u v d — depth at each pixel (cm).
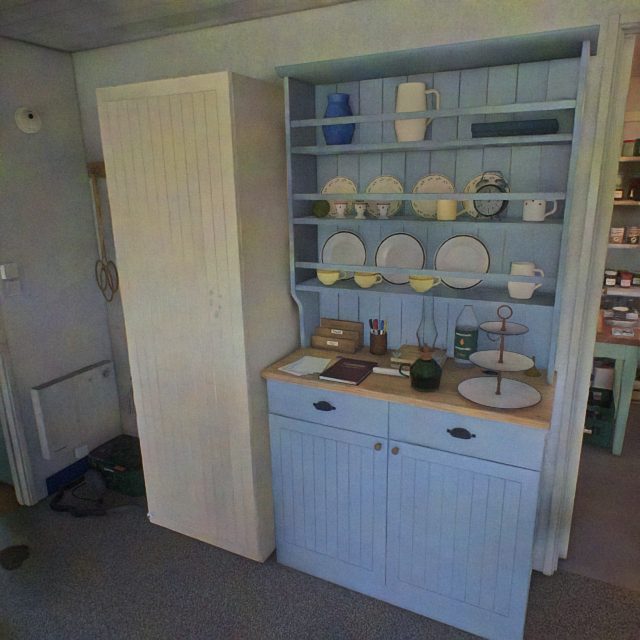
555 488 195.6
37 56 235.9
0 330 232.4
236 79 164.0
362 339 213.5
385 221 178.4
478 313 192.2
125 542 229.2
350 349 206.7
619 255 367.3
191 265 185.9
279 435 196.3
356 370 185.5
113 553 222.5
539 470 153.9
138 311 204.1
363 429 178.5
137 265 198.0
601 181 165.0
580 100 143.7
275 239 195.4
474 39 171.2
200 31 216.5
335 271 197.5
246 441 195.3
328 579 204.5
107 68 243.7
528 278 162.1
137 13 194.2
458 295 178.1
